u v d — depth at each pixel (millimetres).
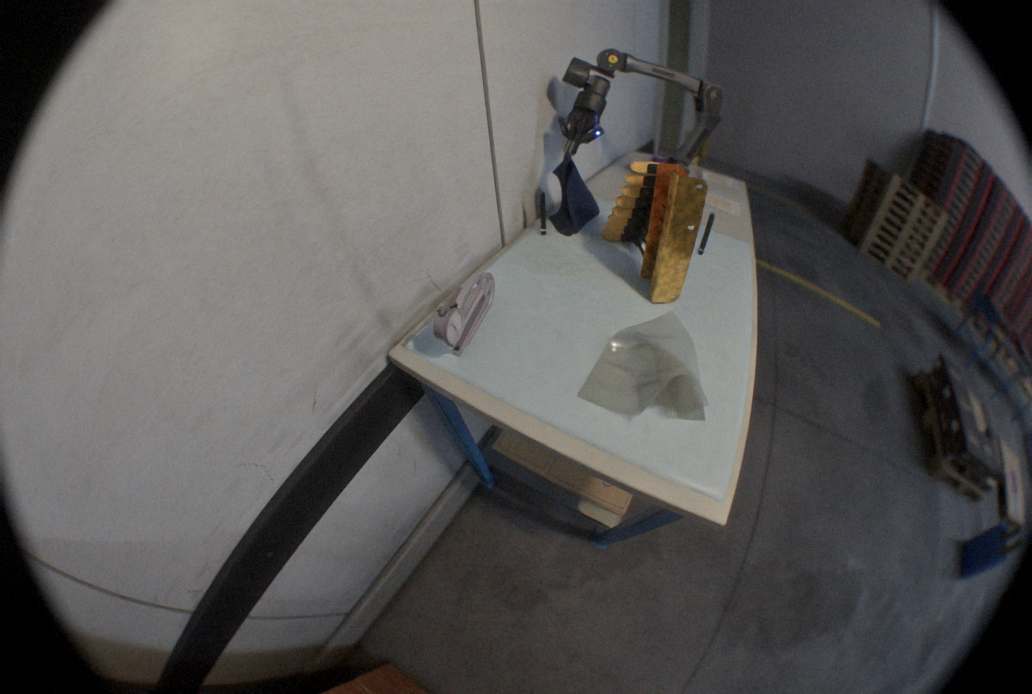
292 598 469
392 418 619
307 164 296
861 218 2372
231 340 291
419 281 584
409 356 543
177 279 199
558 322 575
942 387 818
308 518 464
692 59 3021
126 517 129
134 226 126
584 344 537
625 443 414
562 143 825
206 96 132
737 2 1913
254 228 271
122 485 135
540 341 547
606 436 424
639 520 558
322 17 178
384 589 815
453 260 648
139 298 157
